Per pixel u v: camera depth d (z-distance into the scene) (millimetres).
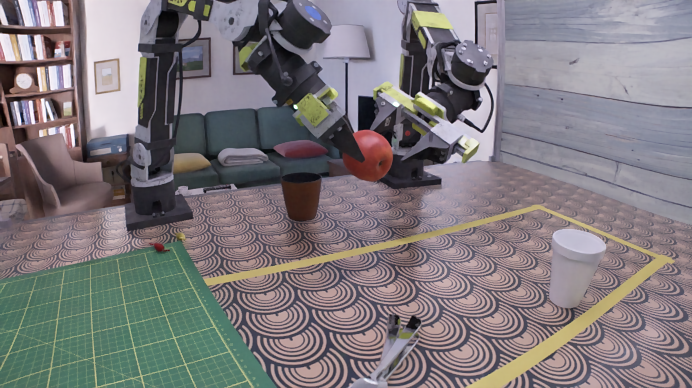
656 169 739
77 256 557
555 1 910
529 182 1011
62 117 2768
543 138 1076
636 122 770
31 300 413
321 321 432
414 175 1003
